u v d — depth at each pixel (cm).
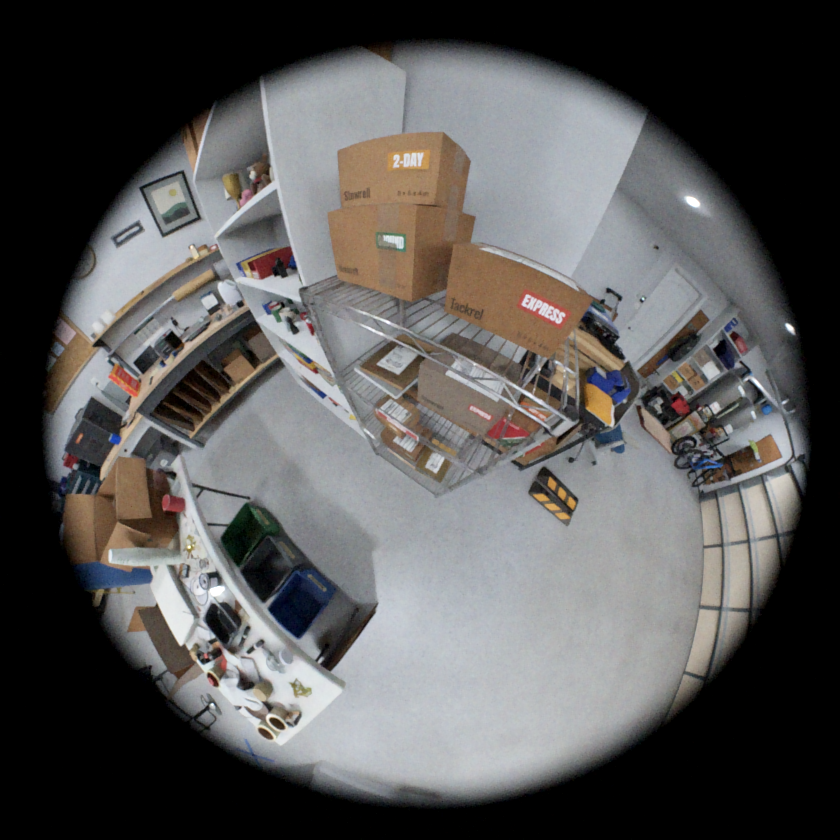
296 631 57.5
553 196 19.1
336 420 156.4
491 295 22.1
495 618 86.9
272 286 47.7
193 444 112.6
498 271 18.9
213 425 133.5
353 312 54.5
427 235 20.8
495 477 144.7
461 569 106.4
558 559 110.1
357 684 50.5
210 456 116.9
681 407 175.6
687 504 132.8
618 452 120.4
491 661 67.0
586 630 71.6
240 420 142.3
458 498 133.3
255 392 161.9
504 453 35.6
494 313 24.0
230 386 137.4
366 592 91.9
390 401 91.7
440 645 75.2
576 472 153.2
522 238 31.5
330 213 21.1
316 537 106.0
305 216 22.1
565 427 20.4
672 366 178.4
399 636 77.2
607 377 70.6
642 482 151.9
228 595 30.7
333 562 99.2
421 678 59.0
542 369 77.0
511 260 16.9
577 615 81.5
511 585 100.4
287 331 82.7
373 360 62.2
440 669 64.0
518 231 30.6
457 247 18.5
